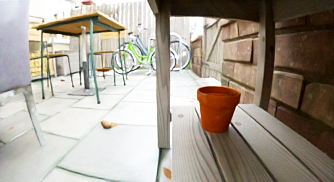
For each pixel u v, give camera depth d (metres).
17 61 0.365
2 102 0.917
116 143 0.590
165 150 0.553
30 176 0.302
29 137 0.518
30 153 0.412
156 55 0.498
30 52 2.158
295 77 0.414
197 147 0.304
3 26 0.279
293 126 0.414
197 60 2.546
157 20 0.474
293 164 0.194
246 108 0.519
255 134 0.332
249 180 0.189
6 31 0.297
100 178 0.384
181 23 3.242
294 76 0.422
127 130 0.710
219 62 1.608
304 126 0.357
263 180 0.181
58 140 0.551
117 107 1.033
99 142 0.585
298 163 0.192
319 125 0.290
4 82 0.308
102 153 0.511
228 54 1.122
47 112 0.849
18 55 0.368
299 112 0.393
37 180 0.299
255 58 0.726
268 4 0.435
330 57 0.248
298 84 0.394
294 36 0.404
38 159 0.395
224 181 0.207
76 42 3.434
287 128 0.331
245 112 0.493
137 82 1.977
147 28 3.302
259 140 0.302
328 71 0.261
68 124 0.719
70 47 3.468
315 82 0.323
